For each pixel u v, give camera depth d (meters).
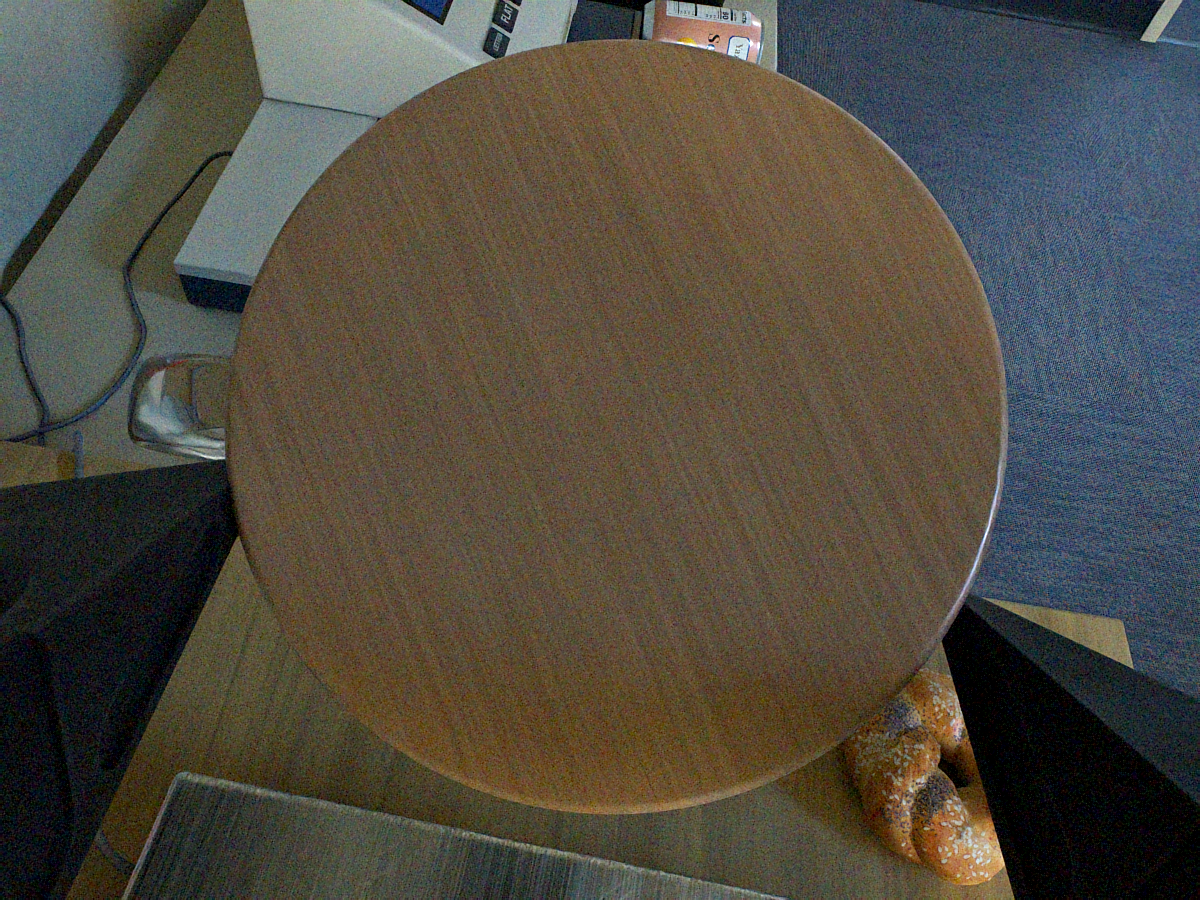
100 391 0.658
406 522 0.103
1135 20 2.608
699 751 0.098
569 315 0.105
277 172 0.732
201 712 0.402
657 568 0.101
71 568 0.076
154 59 0.905
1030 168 2.229
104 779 0.083
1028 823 0.099
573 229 0.106
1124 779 0.085
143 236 0.742
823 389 0.102
